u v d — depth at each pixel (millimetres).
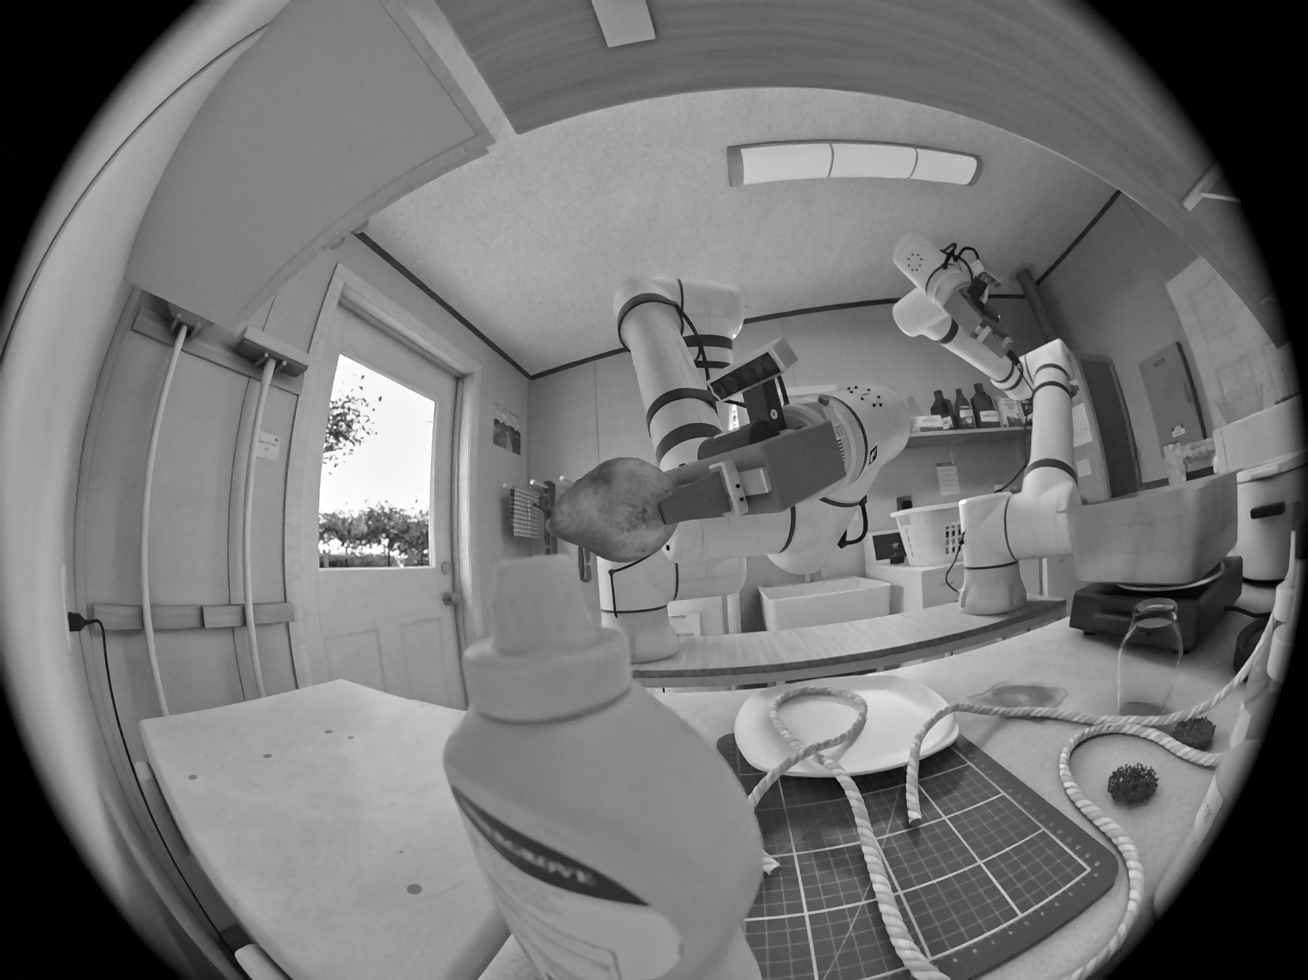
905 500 1806
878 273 1714
